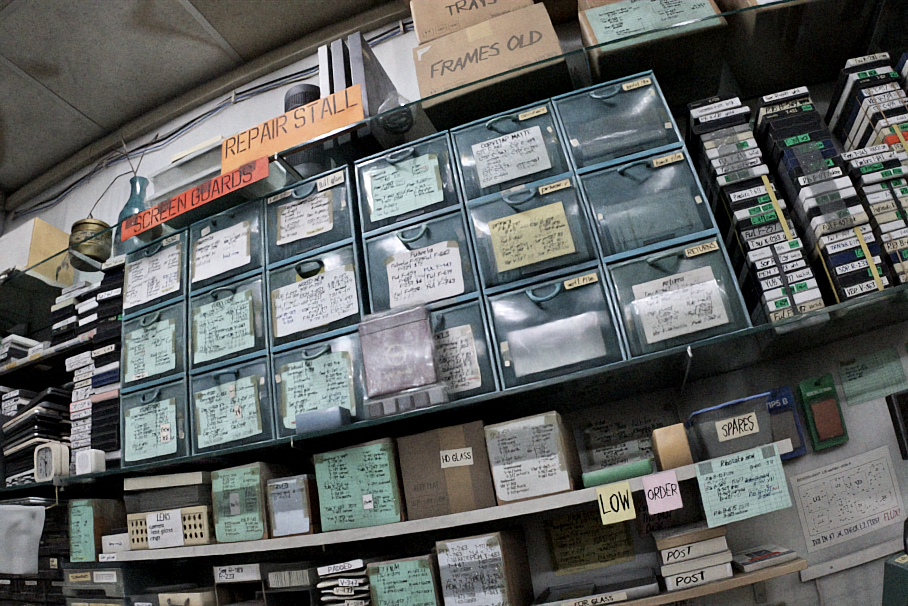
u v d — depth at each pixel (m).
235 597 0.982
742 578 0.715
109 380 1.151
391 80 1.458
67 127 1.727
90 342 1.260
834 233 0.802
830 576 0.845
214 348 1.061
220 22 1.507
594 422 1.057
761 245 0.871
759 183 0.899
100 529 1.036
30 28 1.317
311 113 1.103
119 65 1.551
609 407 1.059
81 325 1.271
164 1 1.385
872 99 0.871
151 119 1.700
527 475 0.812
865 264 0.772
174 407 1.051
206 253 1.134
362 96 1.131
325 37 1.551
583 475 0.798
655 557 0.954
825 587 0.842
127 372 1.116
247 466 0.963
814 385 0.916
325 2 1.525
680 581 0.751
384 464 0.891
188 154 1.227
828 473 0.898
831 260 0.795
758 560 0.744
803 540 0.880
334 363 0.972
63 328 1.291
